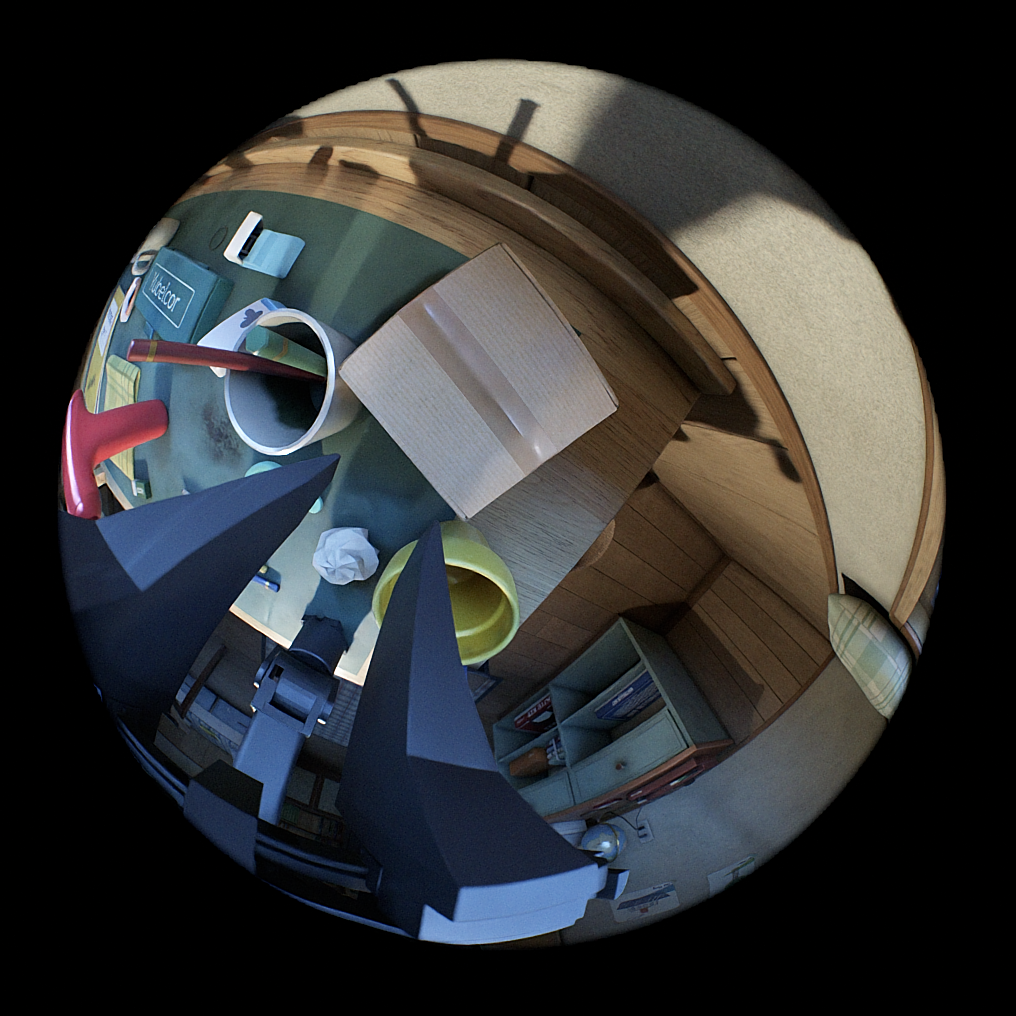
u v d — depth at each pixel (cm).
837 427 11.6
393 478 24.3
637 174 7.5
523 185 12.5
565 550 28.4
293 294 17.1
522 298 11.2
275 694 17.2
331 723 160.6
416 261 17.7
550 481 25.6
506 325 11.6
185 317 12.6
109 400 13.1
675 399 23.6
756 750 57.1
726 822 41.4
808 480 19.5
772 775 42.5
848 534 17.9
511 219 15.6
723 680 91.5
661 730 73.2
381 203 14.9
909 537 6.5
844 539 19.4
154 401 15.9
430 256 17.7
